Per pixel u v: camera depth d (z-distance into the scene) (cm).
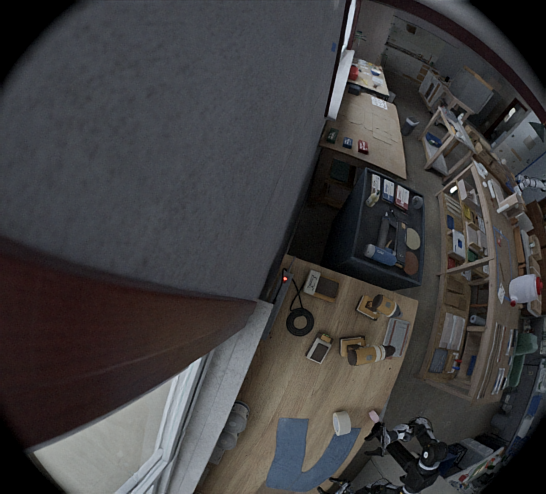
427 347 132.2
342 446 53.8
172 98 5.9
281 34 9.8
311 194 163.1
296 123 31.0
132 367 7.6
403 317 72.4
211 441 42.0
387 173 102.5
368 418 58.3
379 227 83.9
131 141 5.2
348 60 124.1
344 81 101.1
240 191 18.9
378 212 86.3
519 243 74.5
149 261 9.2
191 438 41.9
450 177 202.2
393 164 98.8
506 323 60.8
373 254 74.3
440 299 141.2
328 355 69.8
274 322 74.8
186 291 13.2
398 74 343.5
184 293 11.8
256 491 44.0
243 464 52.0
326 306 76.0
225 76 8.1
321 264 149.7
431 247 169.4
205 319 16.0
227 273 24.4
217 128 10.5
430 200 188.0
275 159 27.1
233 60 7.7
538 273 69.9
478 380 56.1
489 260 86.4
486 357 57.7
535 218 109.4
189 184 10.4
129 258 7.5
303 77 22.4
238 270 29.5
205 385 49.3
